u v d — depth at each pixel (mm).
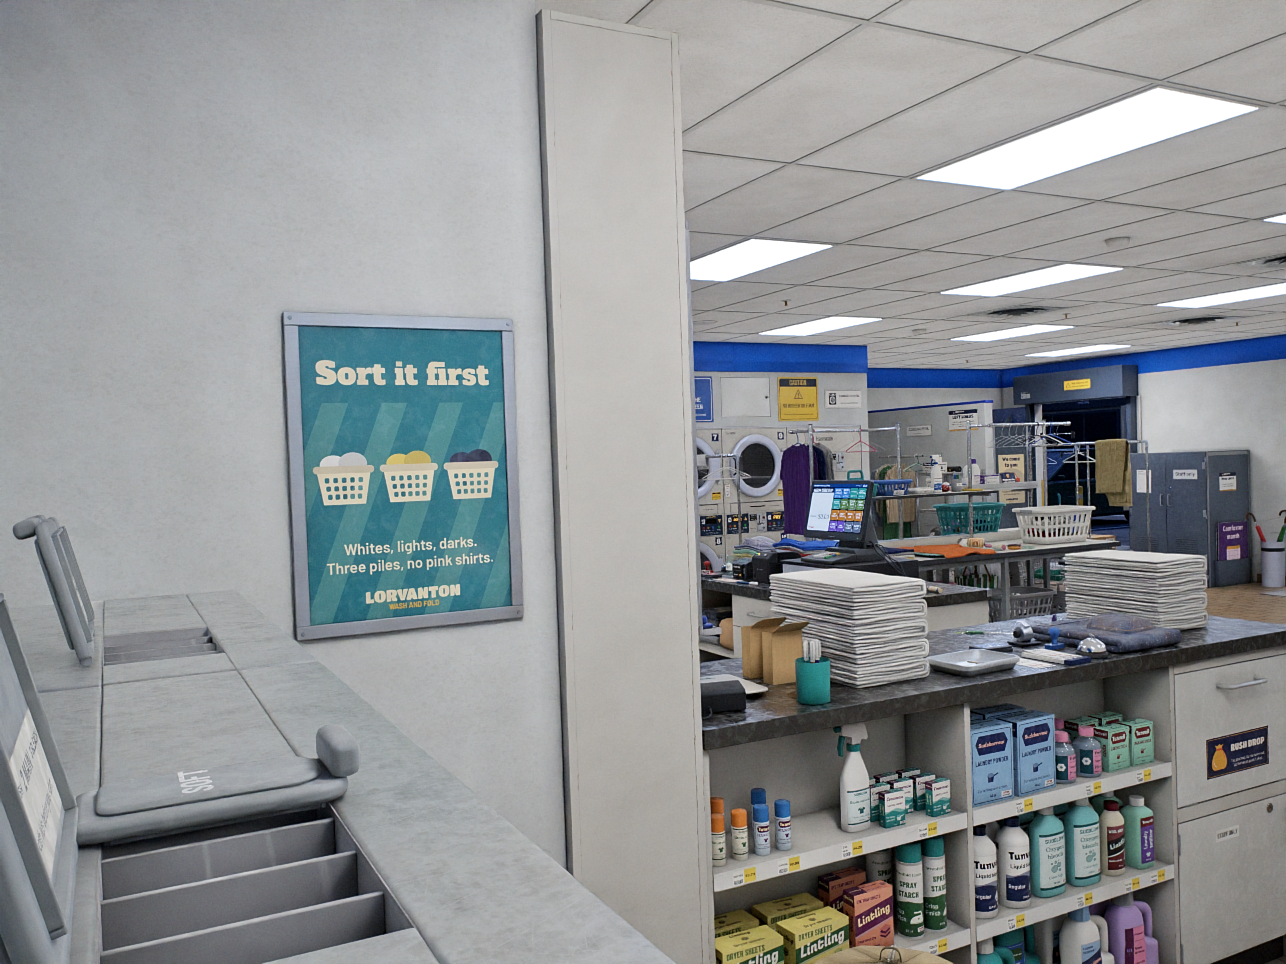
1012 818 2799
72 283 1750
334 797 593
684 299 2254
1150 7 2843
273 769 606
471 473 2060
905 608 2705
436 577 2028
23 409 1718
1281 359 11828
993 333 10626
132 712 846
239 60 1869
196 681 965
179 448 1826
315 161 1930
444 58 2041
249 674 990
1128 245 6223
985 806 2708
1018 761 2768
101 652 1153
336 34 1946
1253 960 3276
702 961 2281
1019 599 8018
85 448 1760
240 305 1871
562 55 2123
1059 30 2978
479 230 2074
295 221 1914
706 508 10513
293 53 1911
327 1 1939
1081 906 2844
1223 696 3122
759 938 2419
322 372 1928
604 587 2170
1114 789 2903
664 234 2233
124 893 538
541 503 2137
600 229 2164
